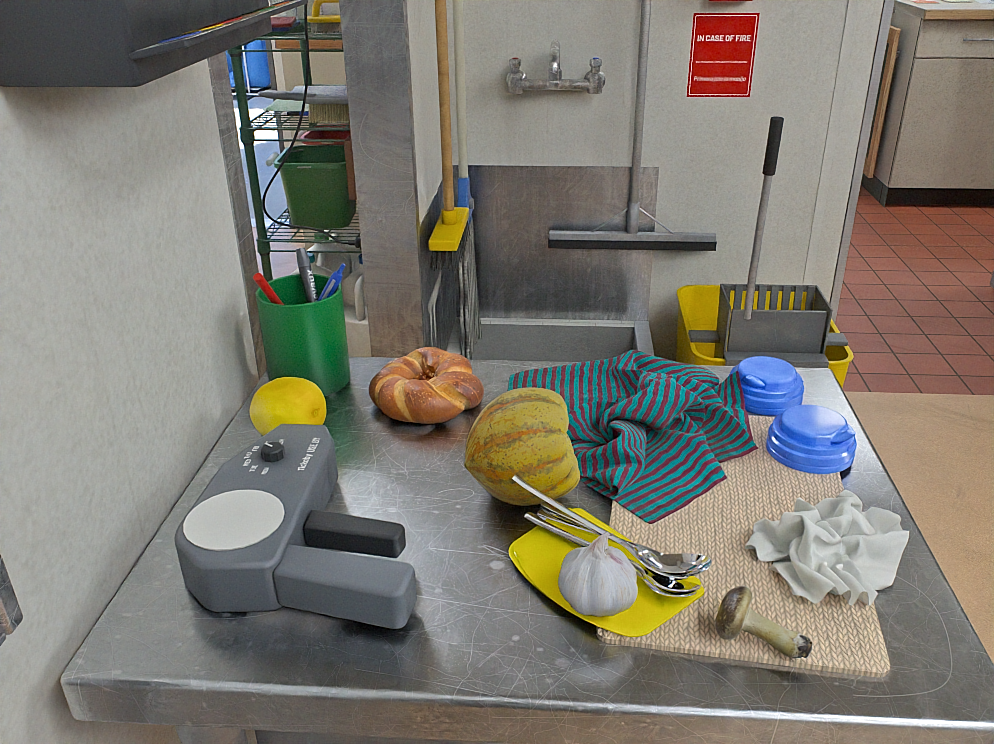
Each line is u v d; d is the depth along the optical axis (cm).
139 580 62.0
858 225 407.0
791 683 53.2
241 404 89.8
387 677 54.0
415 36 183.0
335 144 251.8
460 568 62.8
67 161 57.7
